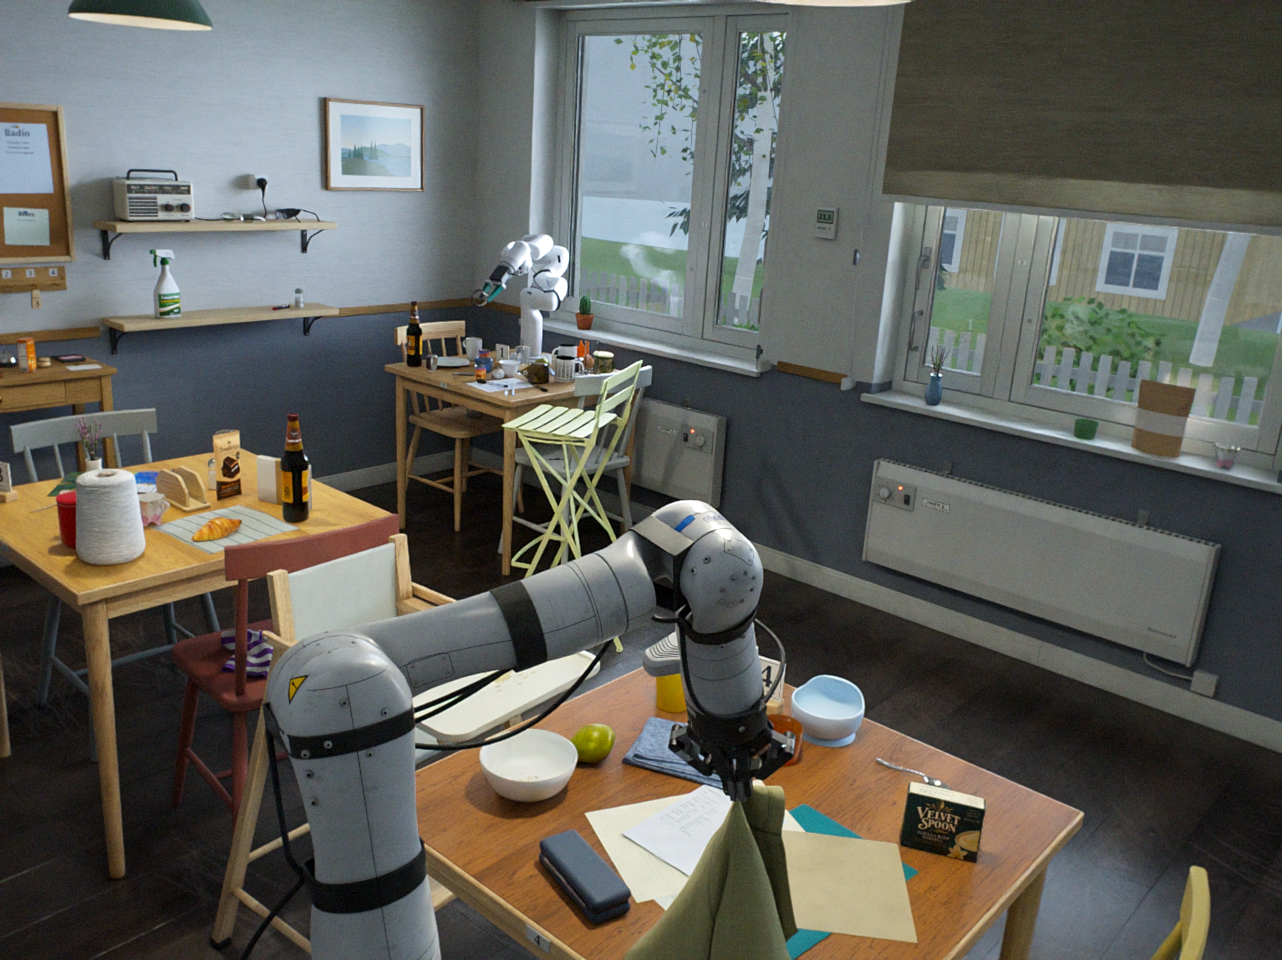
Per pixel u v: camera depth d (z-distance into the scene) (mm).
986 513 3847
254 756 2216
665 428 4785
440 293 5467
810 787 1737
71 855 2601
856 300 4153
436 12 5071
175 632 3469
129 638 3689
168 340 4485
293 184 4737
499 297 5510
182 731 2735
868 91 3971
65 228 4080
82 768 2946
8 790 2832
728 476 4721
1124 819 3014
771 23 4369
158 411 4524
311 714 727
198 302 4543
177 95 4284
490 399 4220
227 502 2859
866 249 4088
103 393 4007
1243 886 2760
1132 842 2912
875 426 4194
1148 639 3547
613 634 858
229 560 2277
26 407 3825
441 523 4956
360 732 737
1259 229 3176
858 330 4170
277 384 4905
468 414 5018
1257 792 3189
